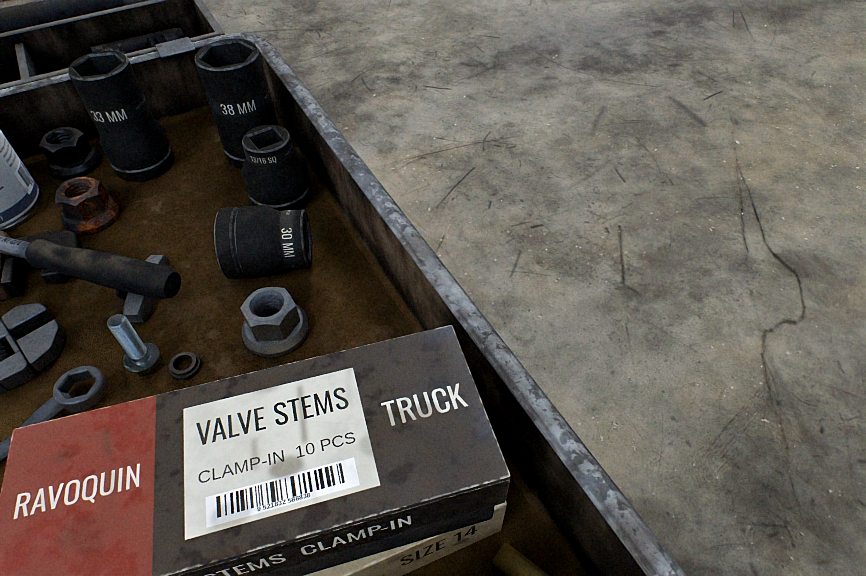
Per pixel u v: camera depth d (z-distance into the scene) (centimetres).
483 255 155.7
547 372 131.8
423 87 210.2
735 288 147.1
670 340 137.0
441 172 178.7
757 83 208.8
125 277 41.0
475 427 26.6
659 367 132.3
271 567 25.1
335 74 216.9
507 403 32.7
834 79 209.8
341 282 45.4
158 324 42.9
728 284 148.0
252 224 42.2
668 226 161.9
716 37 231.0
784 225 161.5
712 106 199.8
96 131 57.3
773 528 109.1
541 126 193.6
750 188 171.8
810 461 117.4
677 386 129.0
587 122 194.7
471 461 25.5
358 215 46.3
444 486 24.8
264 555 23.9
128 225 49.9
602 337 137.9
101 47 62.1
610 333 138.6
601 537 28.2
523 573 30.2
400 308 43.6
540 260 154.3
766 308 142.8
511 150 185.3
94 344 41.9
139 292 41.4
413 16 246.5
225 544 23.4
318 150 49.9
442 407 27.3
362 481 25.0
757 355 134.0
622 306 143.8
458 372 28.5
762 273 150.2
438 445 26.0
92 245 48.4
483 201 169.8
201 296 44.6
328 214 50.4
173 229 49.5
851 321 139.9
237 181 53.5
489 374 33.5
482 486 25.1
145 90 57.0
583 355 134.7
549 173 177.6
